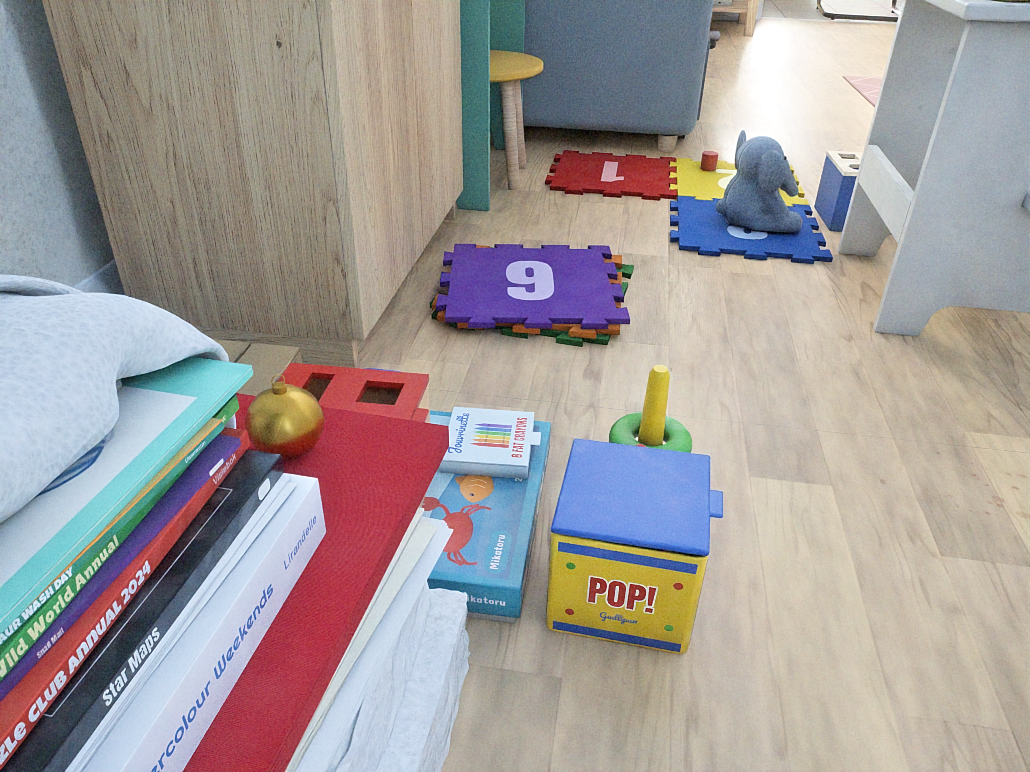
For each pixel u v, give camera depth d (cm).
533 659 74.6
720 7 376.2
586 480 75.4
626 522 70.5
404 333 126.9
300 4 88.5
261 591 42.6
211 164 100.8
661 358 121.9
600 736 68.0
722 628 78.1
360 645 46.4
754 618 79.3
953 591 82.9
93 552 35.7
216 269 109.3
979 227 118.5
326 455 57.5
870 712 70.5
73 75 97.3
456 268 140.4
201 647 37.5
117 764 32.5
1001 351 125.9
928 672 74.3
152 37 93.2
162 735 34.9
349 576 47.6
